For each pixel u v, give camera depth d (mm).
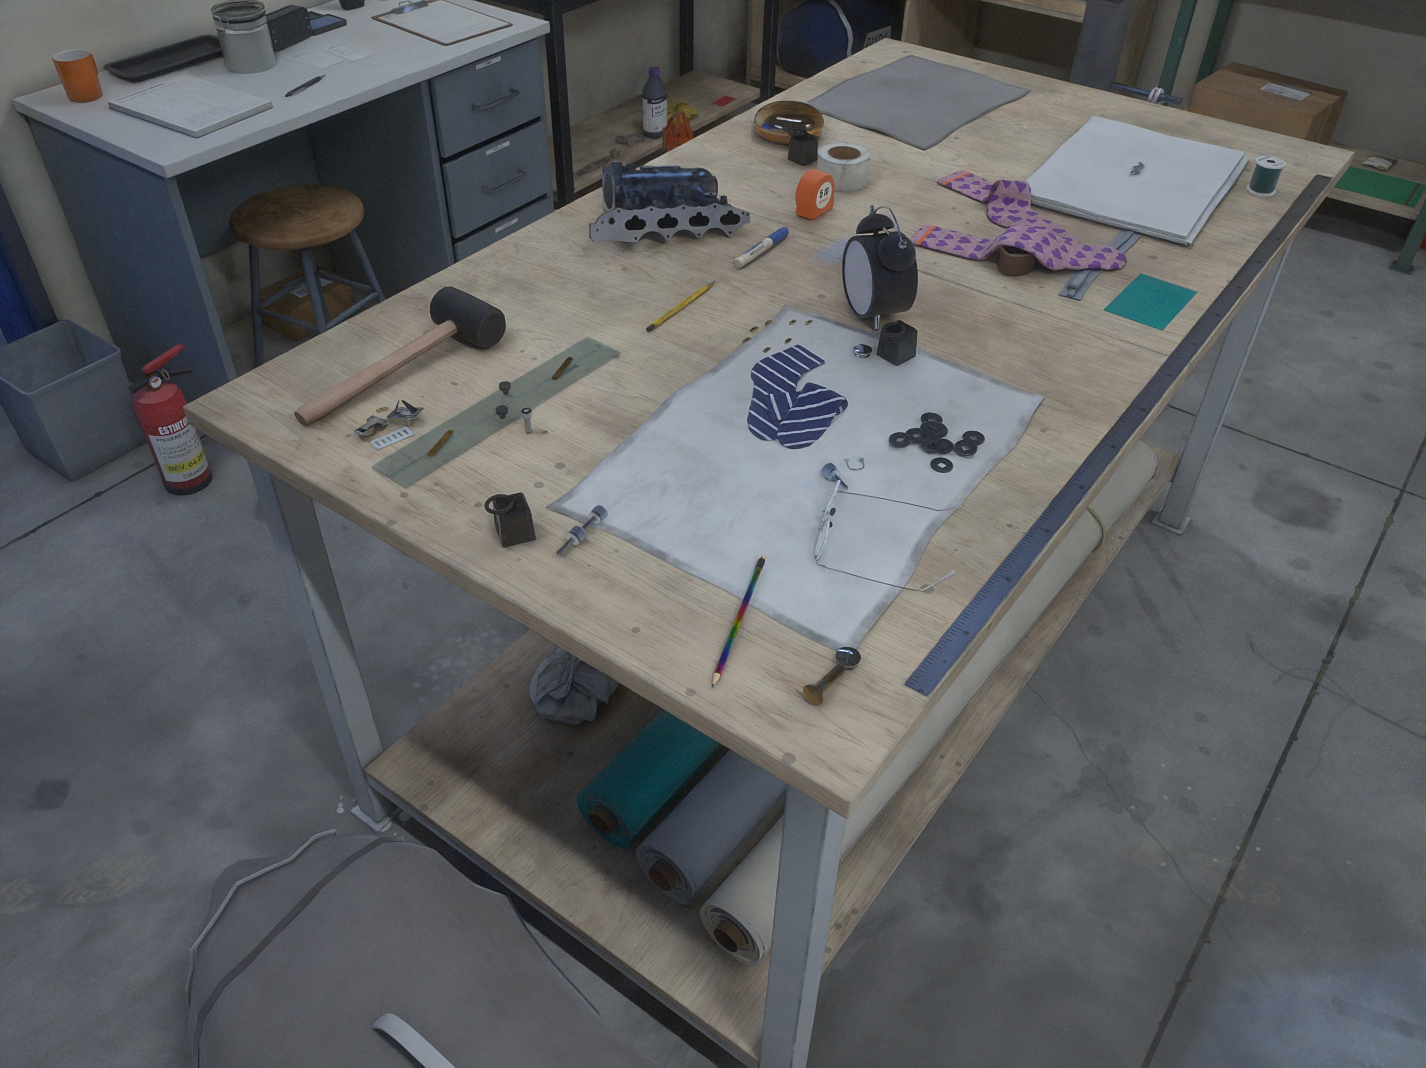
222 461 2816
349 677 1805
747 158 2049
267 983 1502
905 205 1915
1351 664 2360
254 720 2212
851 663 1129
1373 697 2294
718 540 1276
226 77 2688
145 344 2877
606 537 1279
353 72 2723
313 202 2847
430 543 1267
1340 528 2683
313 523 1604
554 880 1774
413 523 1292
